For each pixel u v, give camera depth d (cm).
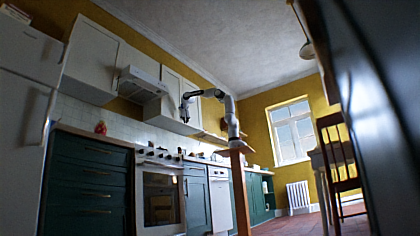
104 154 136.5
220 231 214.2
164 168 174.3
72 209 104.2
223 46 351.8
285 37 337.4
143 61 238.8
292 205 375.6
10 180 78.3
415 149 16.2
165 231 151.6
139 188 146.5
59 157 108.1
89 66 173.2
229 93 493.9
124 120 228.1
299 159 411.1
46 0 175.4
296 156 416.2
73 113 177.9
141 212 140.4
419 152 15.5
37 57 104.8
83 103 189.9
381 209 39.1
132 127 234.9
